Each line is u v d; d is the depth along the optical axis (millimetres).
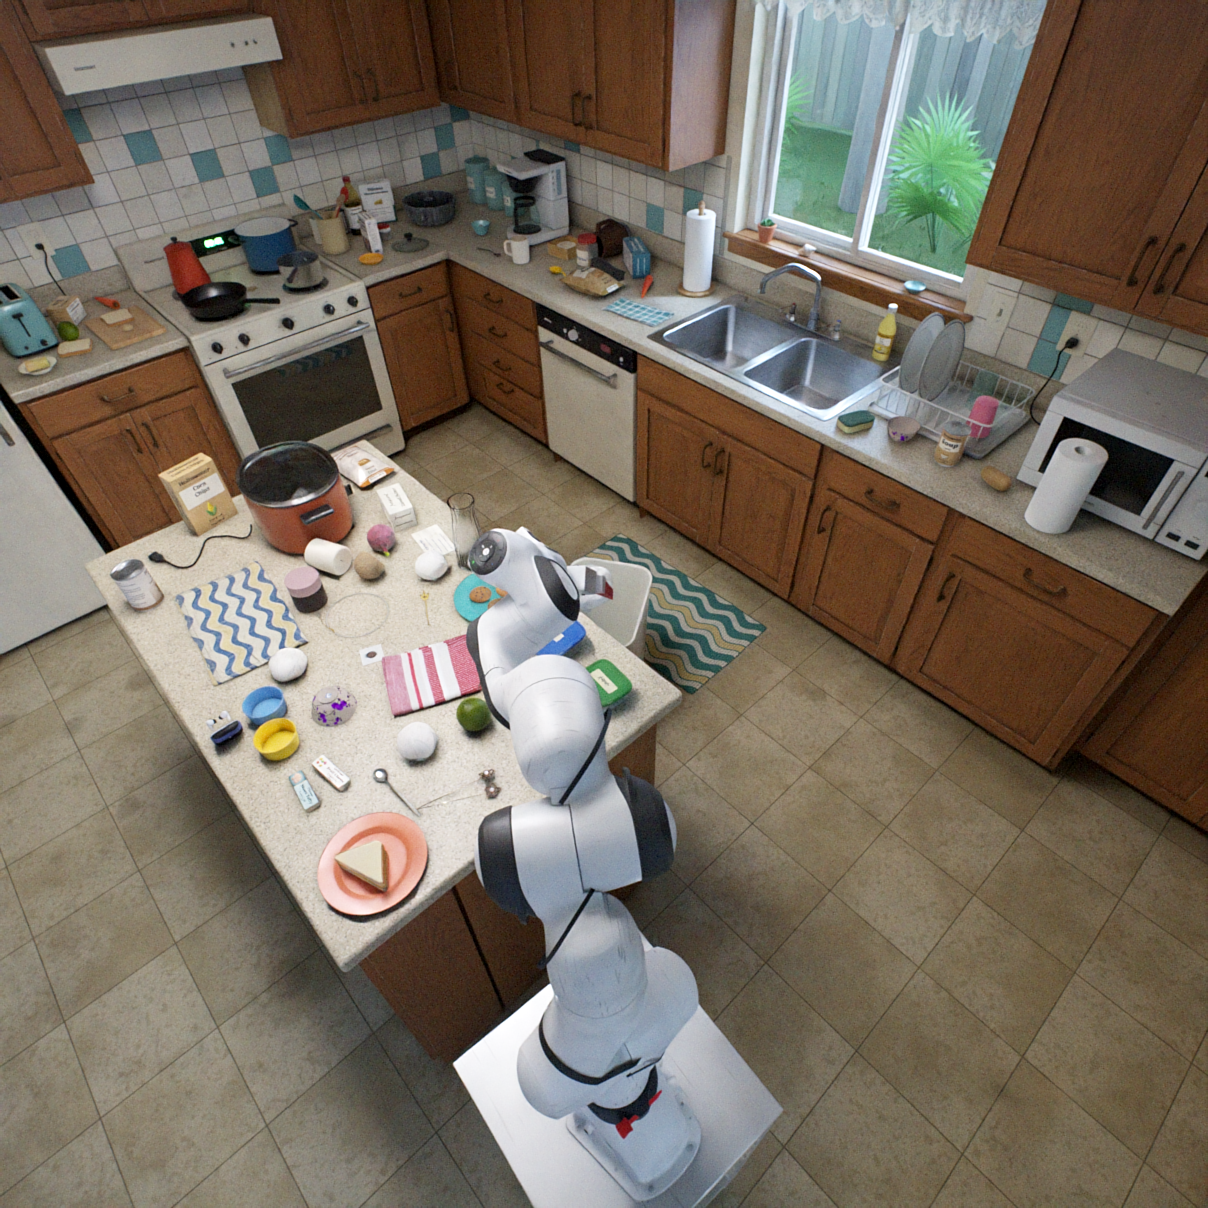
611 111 2730
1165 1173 1787
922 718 2703
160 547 2025
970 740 2636
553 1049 886
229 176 3239
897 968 2114
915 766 2566
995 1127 1854
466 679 1678
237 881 2316
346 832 1424
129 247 3077
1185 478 1837
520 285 3163
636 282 3166
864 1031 2005
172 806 2498
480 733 1593
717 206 2980
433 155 3798
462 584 1889
